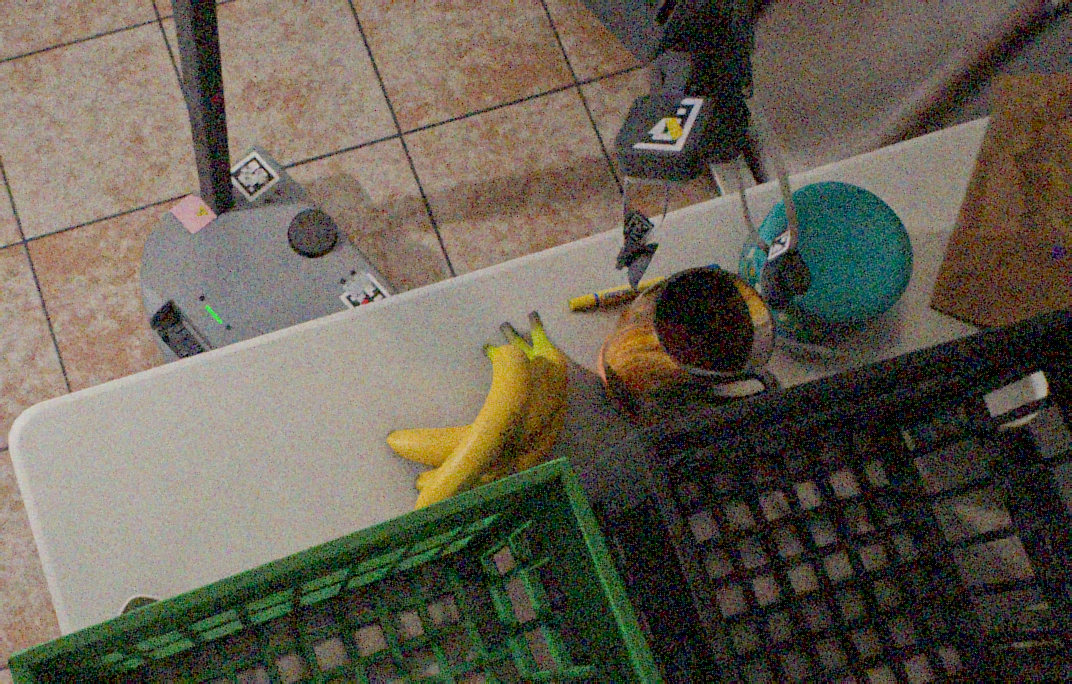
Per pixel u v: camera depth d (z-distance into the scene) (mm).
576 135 1752
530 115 1755
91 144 1704
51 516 835
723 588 852
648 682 553
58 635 1544
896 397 752
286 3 1774
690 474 838
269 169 1537
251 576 553
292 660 822
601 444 871
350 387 870
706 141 610
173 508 842
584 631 625
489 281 895
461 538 721
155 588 828
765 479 872
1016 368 706
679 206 1736
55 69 1728
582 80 1774
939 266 920
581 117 1760
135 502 841
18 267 1655
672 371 771
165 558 833
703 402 835
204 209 1518
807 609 852
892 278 849
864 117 1431
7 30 1737
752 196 924
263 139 1722
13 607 1548
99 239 1672
